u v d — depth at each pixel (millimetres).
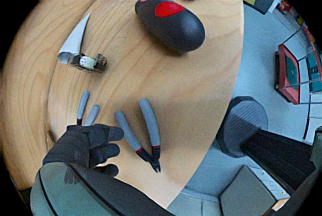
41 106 264
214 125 146
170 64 159
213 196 955
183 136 157
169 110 161
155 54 164
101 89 192
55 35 186
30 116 198
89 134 64
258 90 840
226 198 787
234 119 696
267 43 728
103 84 190
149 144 170
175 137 160
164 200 167
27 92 158
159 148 158
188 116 155
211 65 144
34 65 154
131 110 176
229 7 122
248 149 564
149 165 171
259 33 745
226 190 894
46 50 185
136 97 173
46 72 240
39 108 253
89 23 218
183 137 157
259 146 476
